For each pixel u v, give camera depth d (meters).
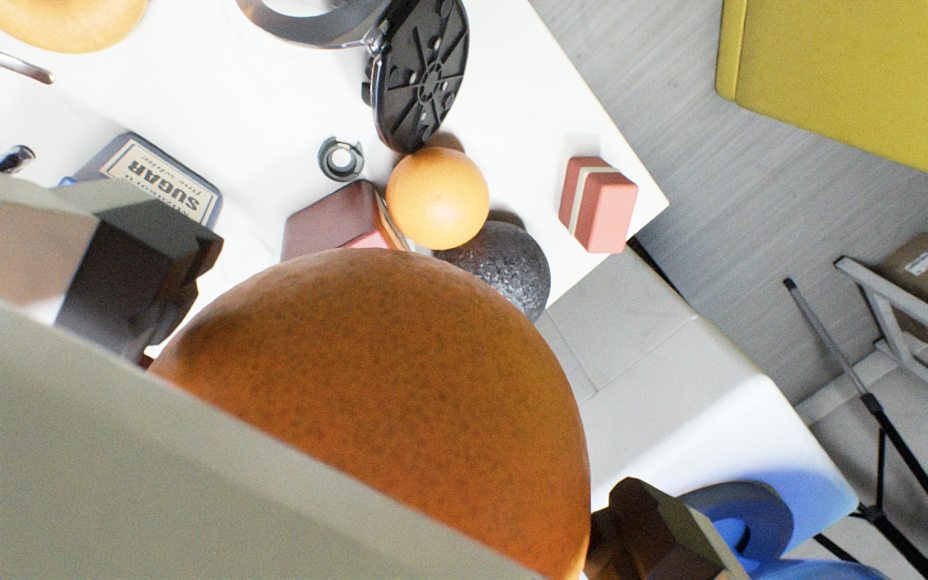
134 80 0.349
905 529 1.714
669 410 0.482
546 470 0.068
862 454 1.903
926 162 0.868
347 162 0.407
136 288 0.059
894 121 0.901
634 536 0.079
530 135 0.428
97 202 0.059
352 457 0.059
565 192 0.452
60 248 0.055
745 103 1.230
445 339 0.070
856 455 1.913
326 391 0.062
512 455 0.065
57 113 0.349
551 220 0.474
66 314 0.060
